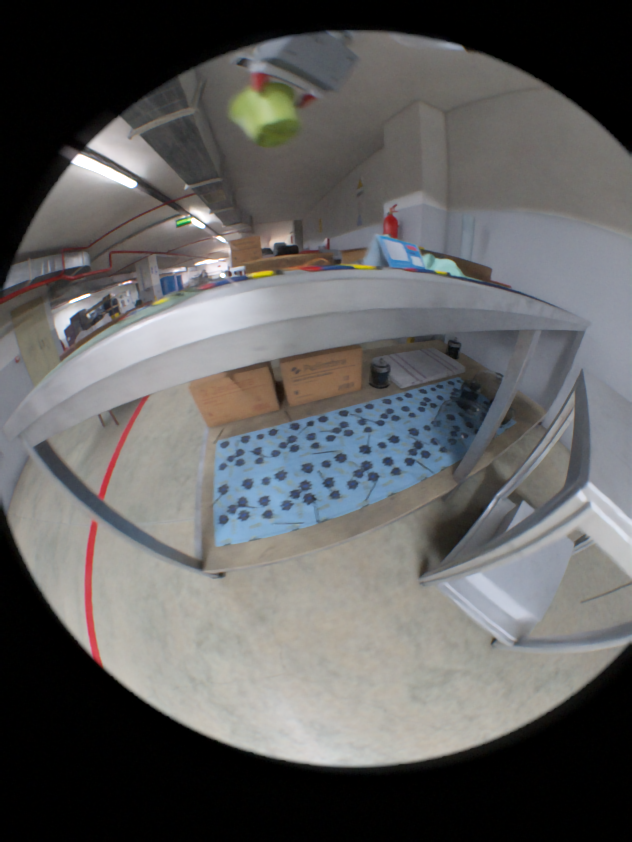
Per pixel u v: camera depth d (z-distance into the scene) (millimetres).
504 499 584
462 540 510
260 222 5068
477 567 257
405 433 878
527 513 445
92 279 2178
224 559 424
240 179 1804
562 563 270
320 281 123
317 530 545
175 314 93
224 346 135
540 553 328
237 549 460
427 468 723
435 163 901
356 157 1668
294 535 526
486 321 236
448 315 205
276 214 4500
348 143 1280
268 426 903
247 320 118
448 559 466
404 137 814
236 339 137
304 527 549
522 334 348
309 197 3427
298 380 951
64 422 66
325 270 289
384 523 567
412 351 1482
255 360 153
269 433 867
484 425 517
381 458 773
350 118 759
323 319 157
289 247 4314
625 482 77
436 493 642
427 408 1013
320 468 734
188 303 121
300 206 4075
